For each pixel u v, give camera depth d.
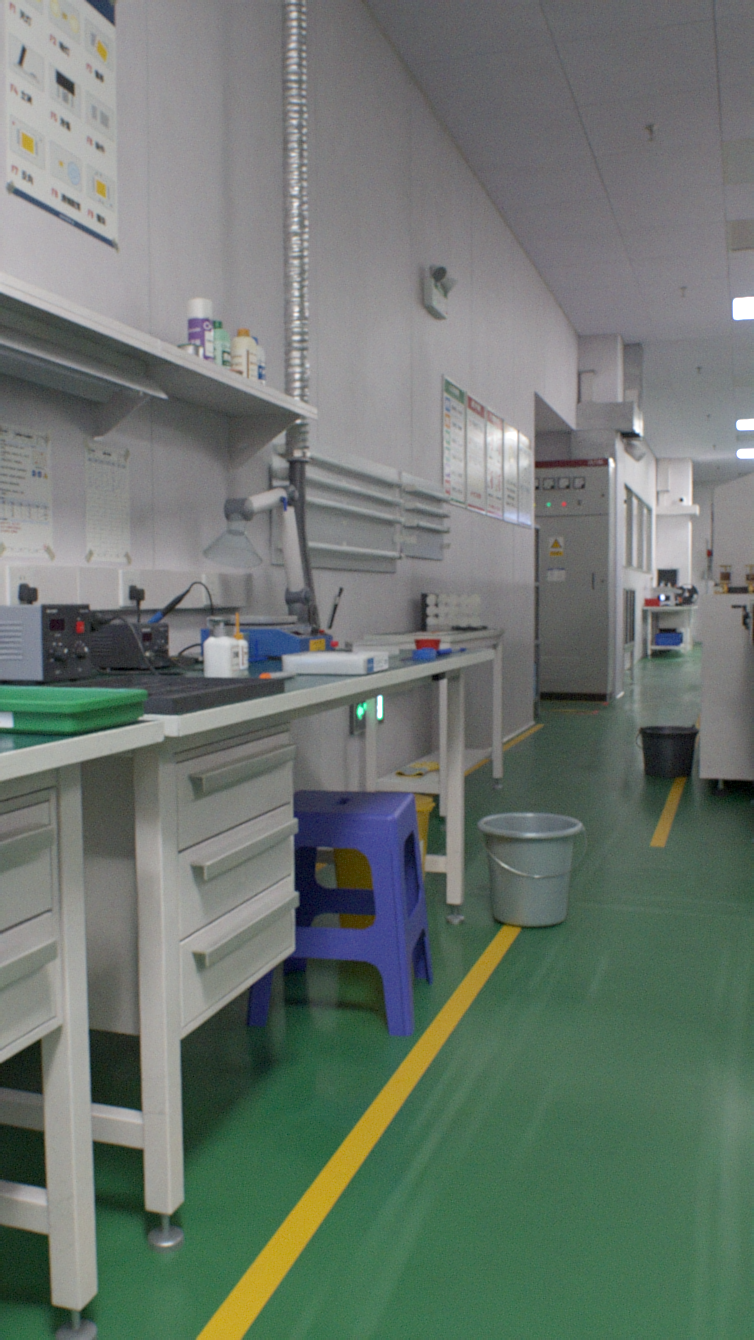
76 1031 1.272
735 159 5.749
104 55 2.530
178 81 2.866
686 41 4.505
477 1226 1.558
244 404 2.987
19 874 1.175
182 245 2.908
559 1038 2.233
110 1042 2.222
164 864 1.463
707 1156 1.748
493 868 3.016
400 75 4.689
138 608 2.605
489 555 6.470
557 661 9.544
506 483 6.876
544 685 9.599
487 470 6.366
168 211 2.833
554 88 4.941
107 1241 1.522
